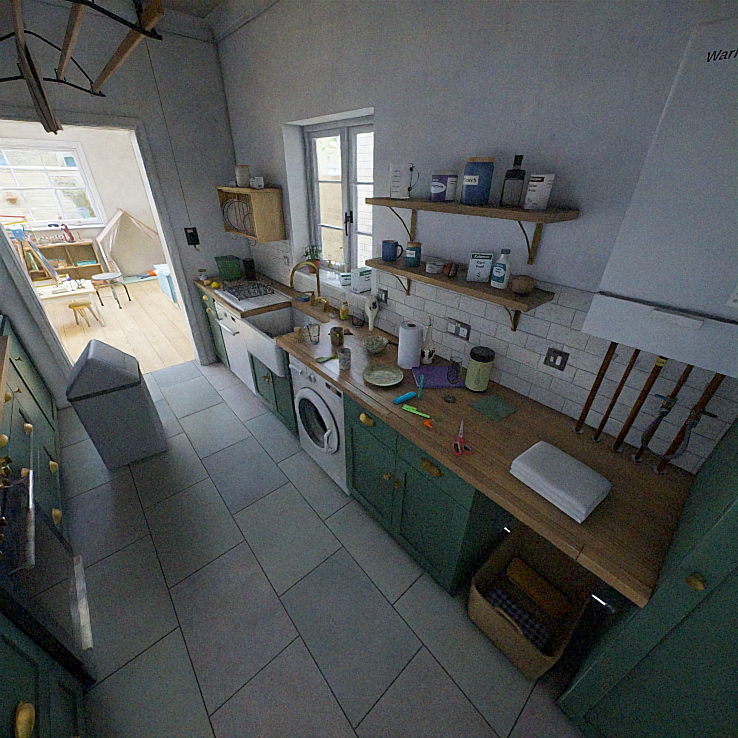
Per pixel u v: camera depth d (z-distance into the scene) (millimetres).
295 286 2949
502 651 1438
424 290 1837
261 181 2569
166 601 1608
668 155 773
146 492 2151
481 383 1561
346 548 1850
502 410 1466
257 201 2514
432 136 1511
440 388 1626
